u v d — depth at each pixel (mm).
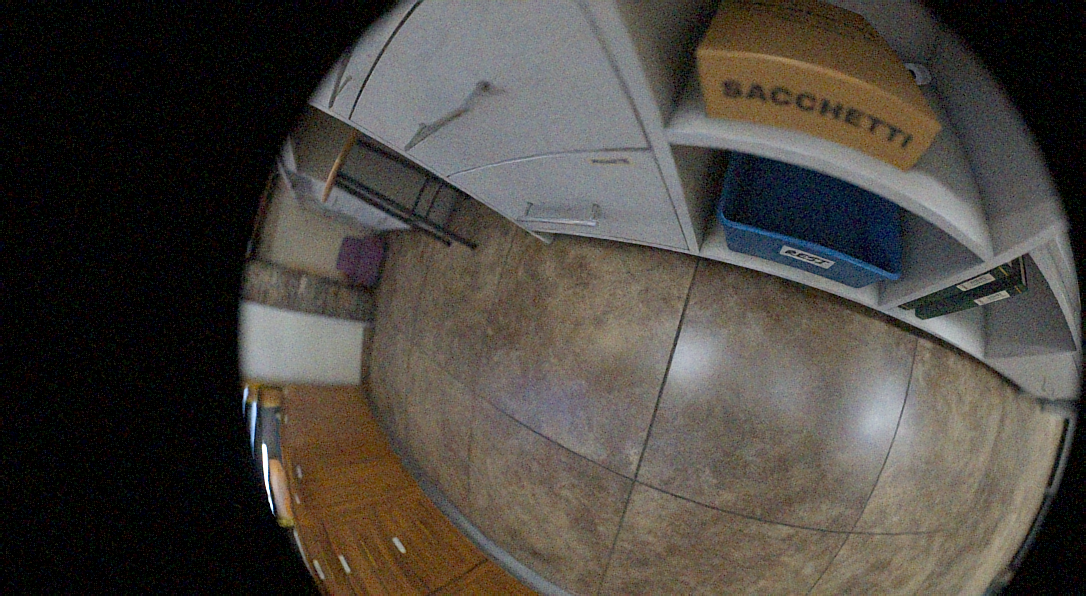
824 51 93
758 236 375
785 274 458
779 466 536
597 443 641
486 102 160
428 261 921
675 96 190
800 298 557
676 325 619
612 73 134
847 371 517
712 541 551
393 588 202
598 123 200
